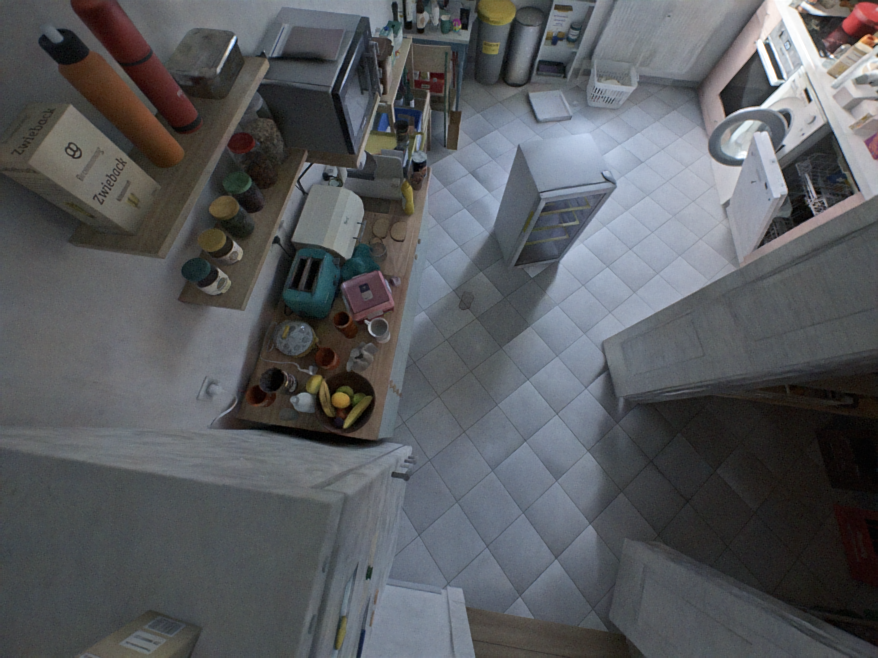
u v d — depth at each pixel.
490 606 1.773
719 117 3.006
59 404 0.670
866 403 1.877
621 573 1.800
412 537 1.887
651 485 2.015
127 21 0.579
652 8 2.846
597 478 2.024
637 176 2.982
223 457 0.583
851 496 2.014
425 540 1.883
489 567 1.840
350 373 1.254
